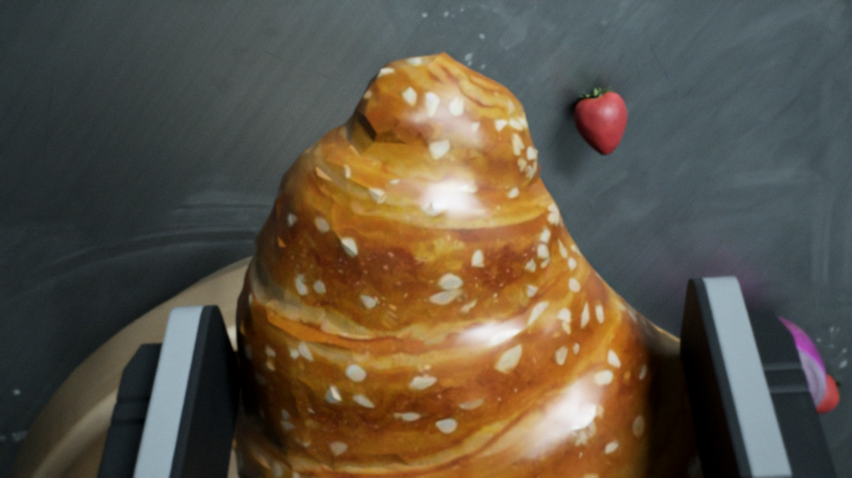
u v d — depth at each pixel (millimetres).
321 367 158
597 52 490
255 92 454
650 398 169
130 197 466
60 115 436
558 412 160
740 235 582
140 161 457
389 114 151
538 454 158
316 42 448
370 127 153
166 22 426
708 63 510
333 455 163
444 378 155
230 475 551
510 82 486
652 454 166
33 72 422
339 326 157
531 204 159
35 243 466
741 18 501
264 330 164
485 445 159
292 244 159
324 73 458
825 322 644
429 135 151
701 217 567
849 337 659
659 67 504
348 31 449
